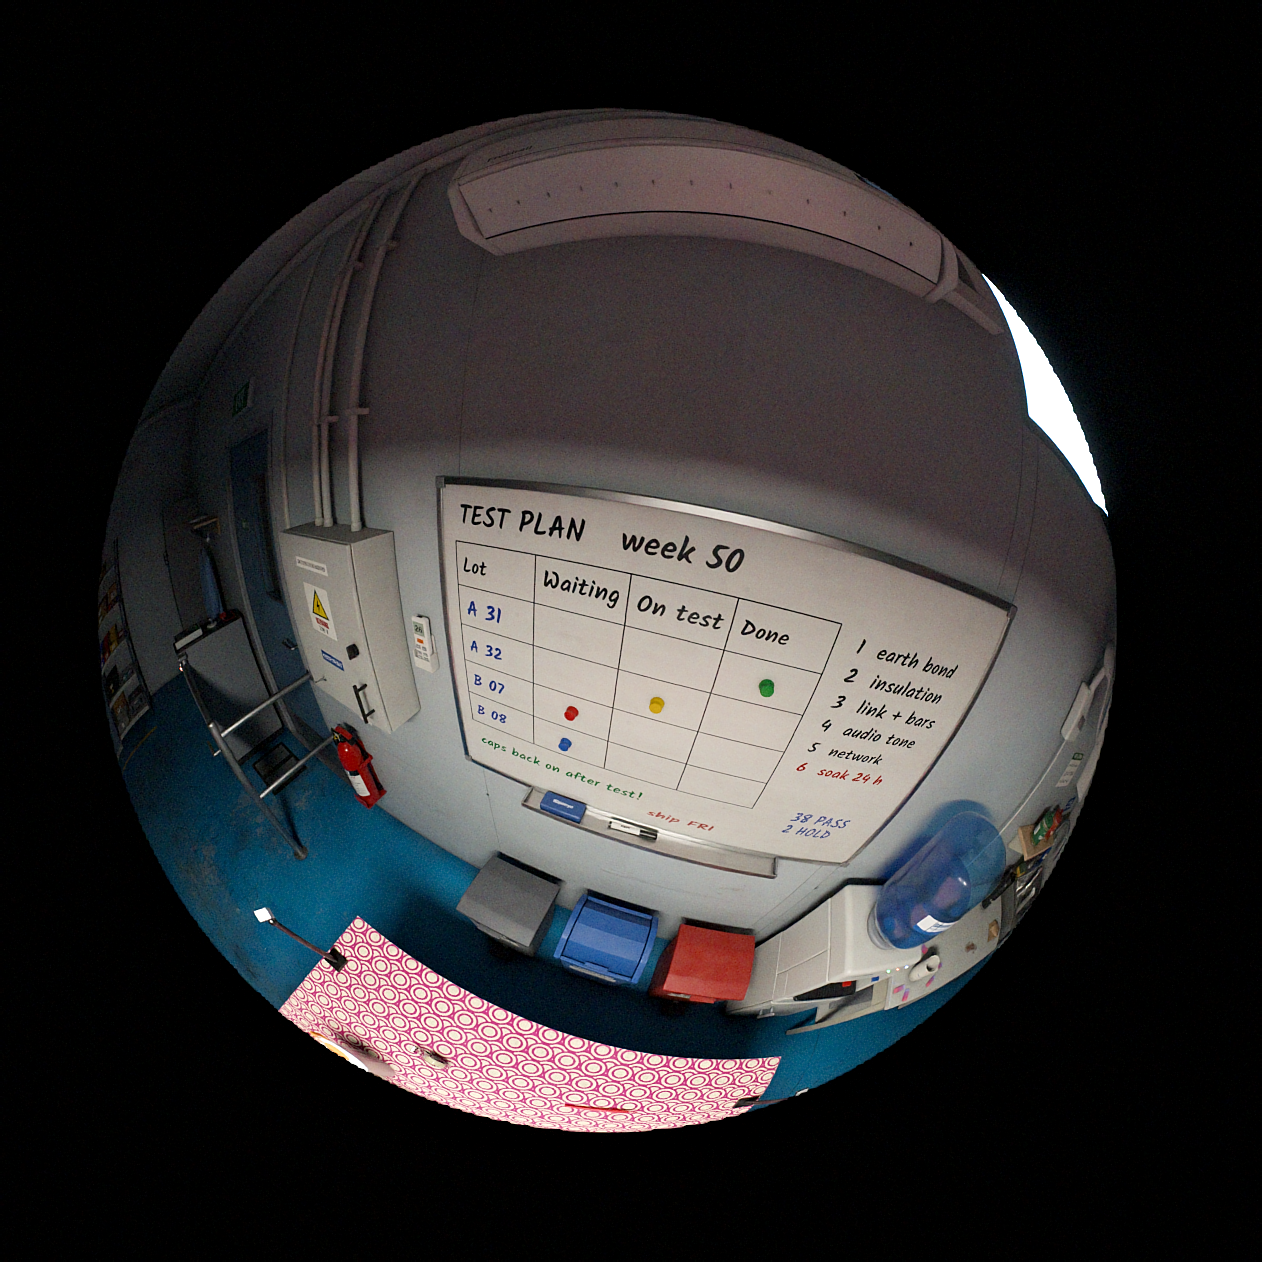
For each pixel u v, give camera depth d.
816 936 0.673
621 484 0.568
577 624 0.685
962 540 0.395
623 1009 0.899
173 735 1.274
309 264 0.492
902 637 0.484
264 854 1.059
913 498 0.411
